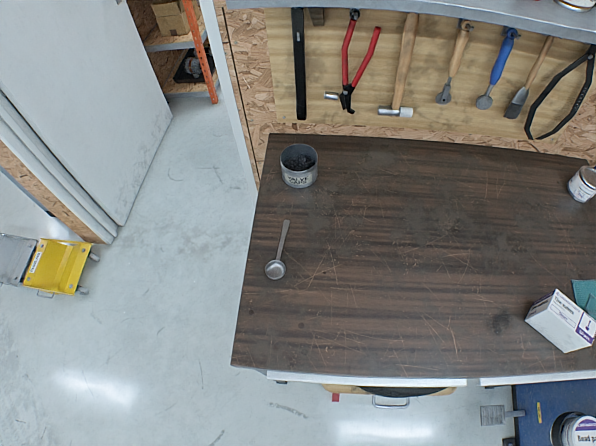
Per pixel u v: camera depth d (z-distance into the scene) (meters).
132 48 1.645
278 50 0.671
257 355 0.616
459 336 0.613
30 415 1.278
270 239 0.743
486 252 0.701
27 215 1.901
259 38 0.664
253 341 0.630
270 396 1.345
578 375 0.582
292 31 0.601
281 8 0.585
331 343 0.622
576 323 0.523
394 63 0.672
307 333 0.634
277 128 0.902
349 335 0.628
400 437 1.230
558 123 0.733
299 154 0.828
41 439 1.224
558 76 0.586
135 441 1.243
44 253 1.626
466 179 0.806
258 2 0.396
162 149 2.111
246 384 1.374
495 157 0.842
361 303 0.659
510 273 0.672
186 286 1.618
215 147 2.091
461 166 0.829
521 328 0.609
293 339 0.629
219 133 2.155
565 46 0.550
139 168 1.912
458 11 0.374
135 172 1.873
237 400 1.339
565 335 0.541
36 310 1.562
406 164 0.837
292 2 0.394
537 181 0.797
